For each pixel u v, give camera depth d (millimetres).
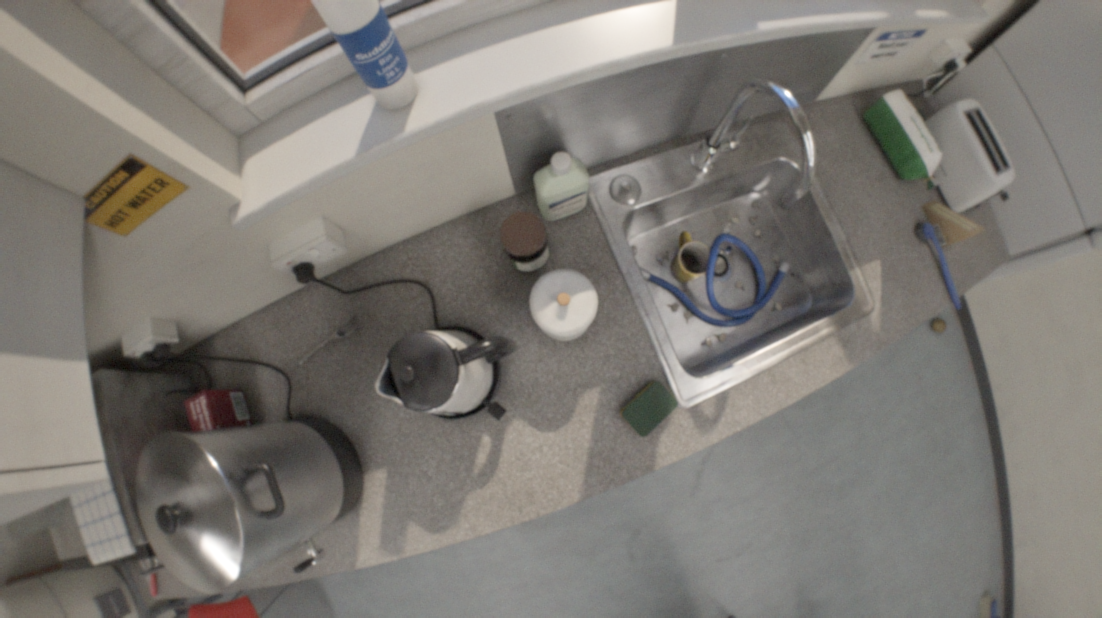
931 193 888
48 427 206
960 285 849
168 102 358
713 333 1009
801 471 1653
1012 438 1458
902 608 1511
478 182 778
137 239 433
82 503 495
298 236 641
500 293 855
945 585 1514
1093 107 454
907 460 1641
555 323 700
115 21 237
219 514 407
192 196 435
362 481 789
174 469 410
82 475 229
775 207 1039
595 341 840
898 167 864
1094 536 852
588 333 842
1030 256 820
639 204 878
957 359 1709
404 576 1600
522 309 850
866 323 838
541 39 532
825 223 877
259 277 730
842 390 1702
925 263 858
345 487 715
